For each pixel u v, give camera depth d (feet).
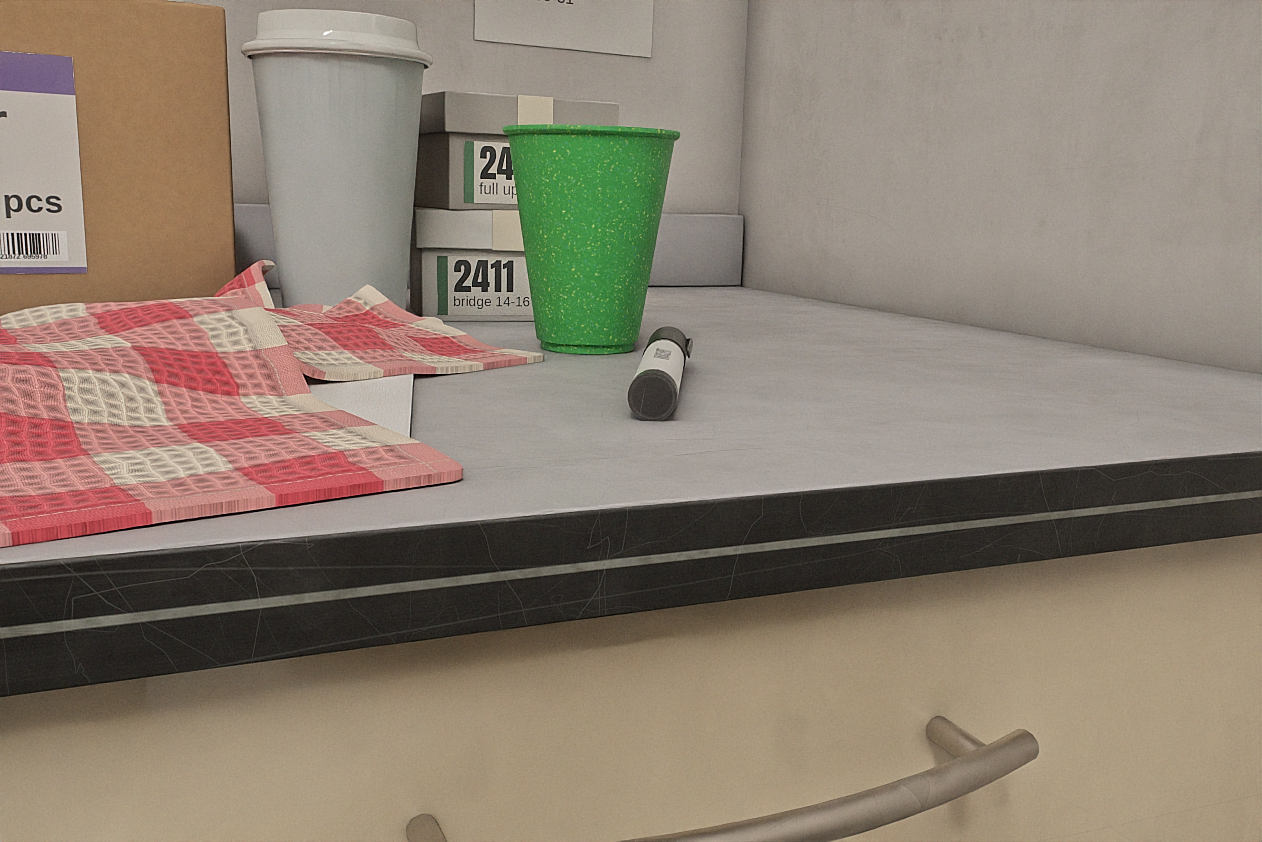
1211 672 1.361
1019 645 1.231
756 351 1.915
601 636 1.025
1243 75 1.835
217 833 0.919
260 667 0.908
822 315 2.530
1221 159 1.876
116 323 1.354
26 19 1.761
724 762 1.105
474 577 0.906
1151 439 1.282
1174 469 1.195
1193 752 1.374
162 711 0.884
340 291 1.938
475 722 0.991
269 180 1.943
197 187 1.923
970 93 2.401
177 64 1.876
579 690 1.027
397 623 0.887
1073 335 2.178
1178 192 1.953
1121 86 2.050
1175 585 1.309
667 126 3.166
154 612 0.814
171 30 1.863
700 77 3.179
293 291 1.958
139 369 1.183
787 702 1.122
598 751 1.046
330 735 0.941
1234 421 1.404
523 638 0.995
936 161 2.508
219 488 0.922
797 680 1.122
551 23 2.982
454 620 0.906
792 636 1.109
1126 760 1.330
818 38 2.893
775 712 1.118
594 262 1.767
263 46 1.841
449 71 2.904
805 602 1.108
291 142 1.880
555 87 3.020
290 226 1.925
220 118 1.923
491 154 2.168
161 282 1.921
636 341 1.871
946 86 2.467
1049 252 2.222
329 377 1.425
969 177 2.416
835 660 1.136
